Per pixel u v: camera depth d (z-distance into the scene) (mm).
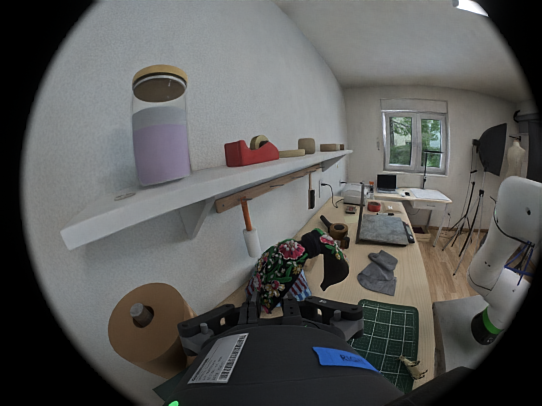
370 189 1430
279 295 121
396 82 1453
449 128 1216
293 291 389
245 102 458
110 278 133
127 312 75
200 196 145
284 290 121
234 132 438
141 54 147
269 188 581
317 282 469
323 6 481
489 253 96
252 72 459
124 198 101
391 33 584
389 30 559
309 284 465
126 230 191
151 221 245
